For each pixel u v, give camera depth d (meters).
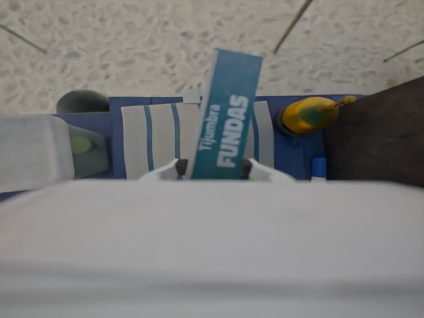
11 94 1.008
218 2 1.161
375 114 0.131
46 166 0.140
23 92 1.015
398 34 1.293
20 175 0.137
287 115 0.159
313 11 1.230
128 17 1.097
